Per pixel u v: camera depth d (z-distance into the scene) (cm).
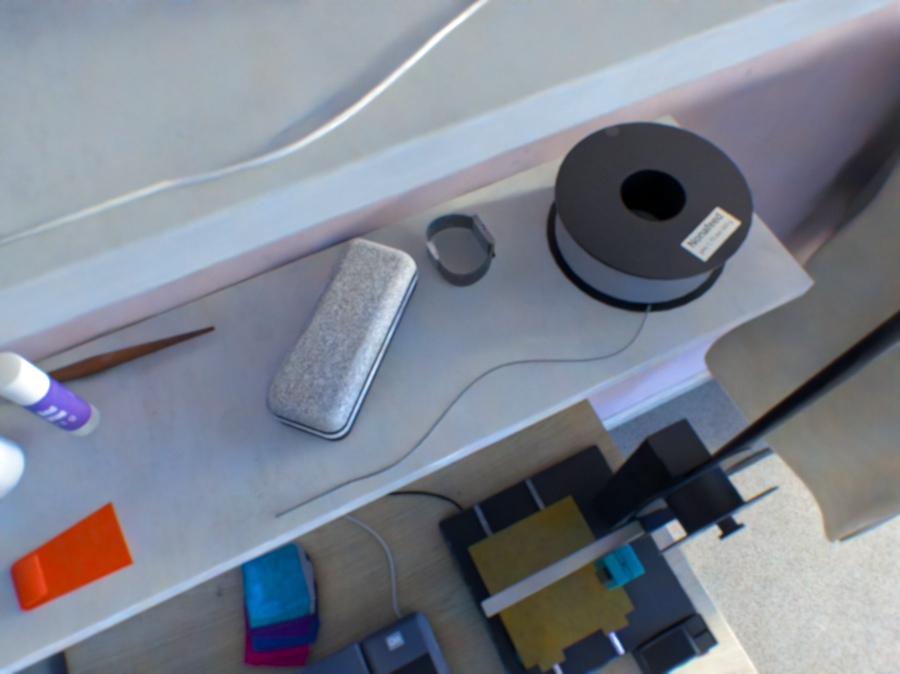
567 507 103.4
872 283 96.8
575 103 19.4
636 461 82.9
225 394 49.7
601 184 51.8
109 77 18.8
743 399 135.6
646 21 19.7
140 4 20.2
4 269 15.8
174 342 50.4
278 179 17.0
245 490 46.4
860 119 85.0
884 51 72.2
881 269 94.2
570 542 101.0
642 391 167.6
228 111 18.1
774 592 164.3
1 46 19.4
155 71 18.9
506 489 108.9
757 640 159.4
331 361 46.1
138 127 17.9
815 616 161.7
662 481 77.8
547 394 49.6
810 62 66.9
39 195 16.9
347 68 18.9
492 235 53.2
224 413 49.0
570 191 51.5
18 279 15.7
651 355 51.0
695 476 71.4
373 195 18.7
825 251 98.9
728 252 48.9
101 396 49.7
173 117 18.1
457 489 114.4
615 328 52.1
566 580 98.5
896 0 22.7
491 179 58.7
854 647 158.6
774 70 65.0
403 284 49.7
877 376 99.6
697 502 73.1
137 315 52.2
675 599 101.0
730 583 165.3
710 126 68.6
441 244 55.8
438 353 51.2
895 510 106.3
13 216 16.6
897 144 99.3
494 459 116.8
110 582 43.7
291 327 52.3
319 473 46.9
